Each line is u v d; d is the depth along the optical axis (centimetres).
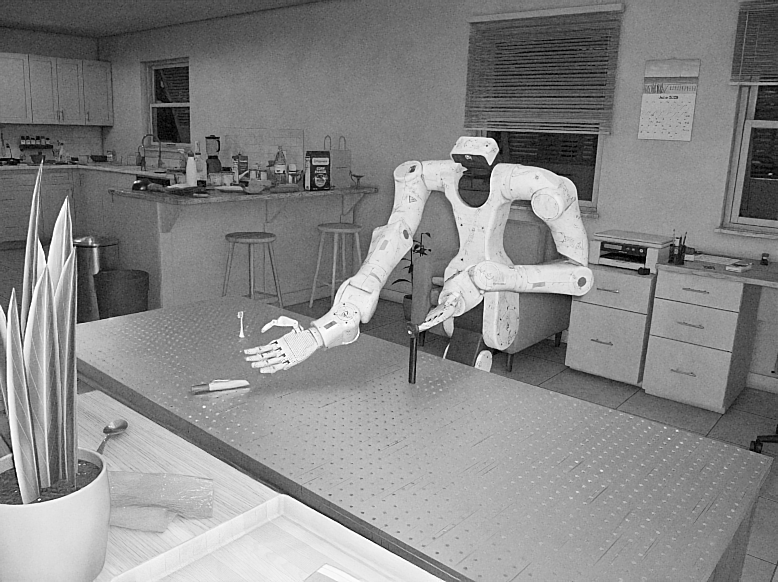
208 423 132.1
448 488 110.9
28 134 740.6
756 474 118.4
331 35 534.9
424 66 480.6
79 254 417.4
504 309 195.7
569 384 365.3
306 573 78.4
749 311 334.7
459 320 201.6
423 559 93.4
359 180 540.4
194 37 655.3
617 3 383.4
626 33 383.1
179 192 421.0
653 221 391.1
